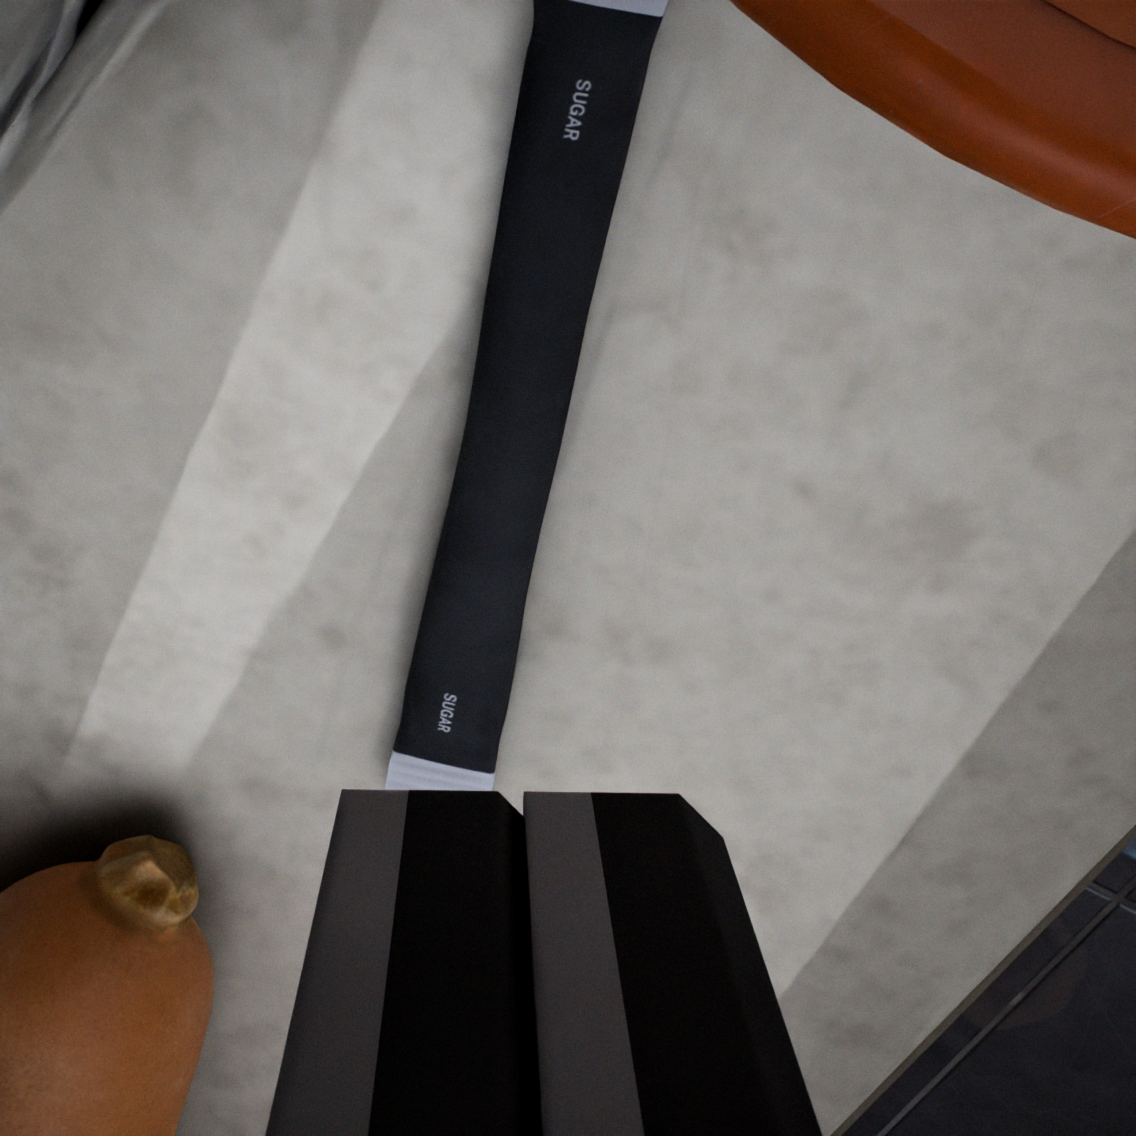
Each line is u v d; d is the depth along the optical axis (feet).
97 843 0.937
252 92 0.735
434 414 0.795
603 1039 0.253
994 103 0.383
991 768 0.848
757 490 0.794
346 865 0.310
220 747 0.898
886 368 0.759
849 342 0.756
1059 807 0.854
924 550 0.798
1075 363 0.748
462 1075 0.242
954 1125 4.927
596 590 0.828
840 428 0.775
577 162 0.709
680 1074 0.244
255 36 0.724
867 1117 4.952
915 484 0.783
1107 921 4.535
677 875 0.309
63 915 0.875
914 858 0.879
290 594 0.849
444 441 0.801
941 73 0.381
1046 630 0.810
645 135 0.724
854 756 0.854
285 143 0.744
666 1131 0.230
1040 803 0.854
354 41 0.720
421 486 0.813
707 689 0.846
